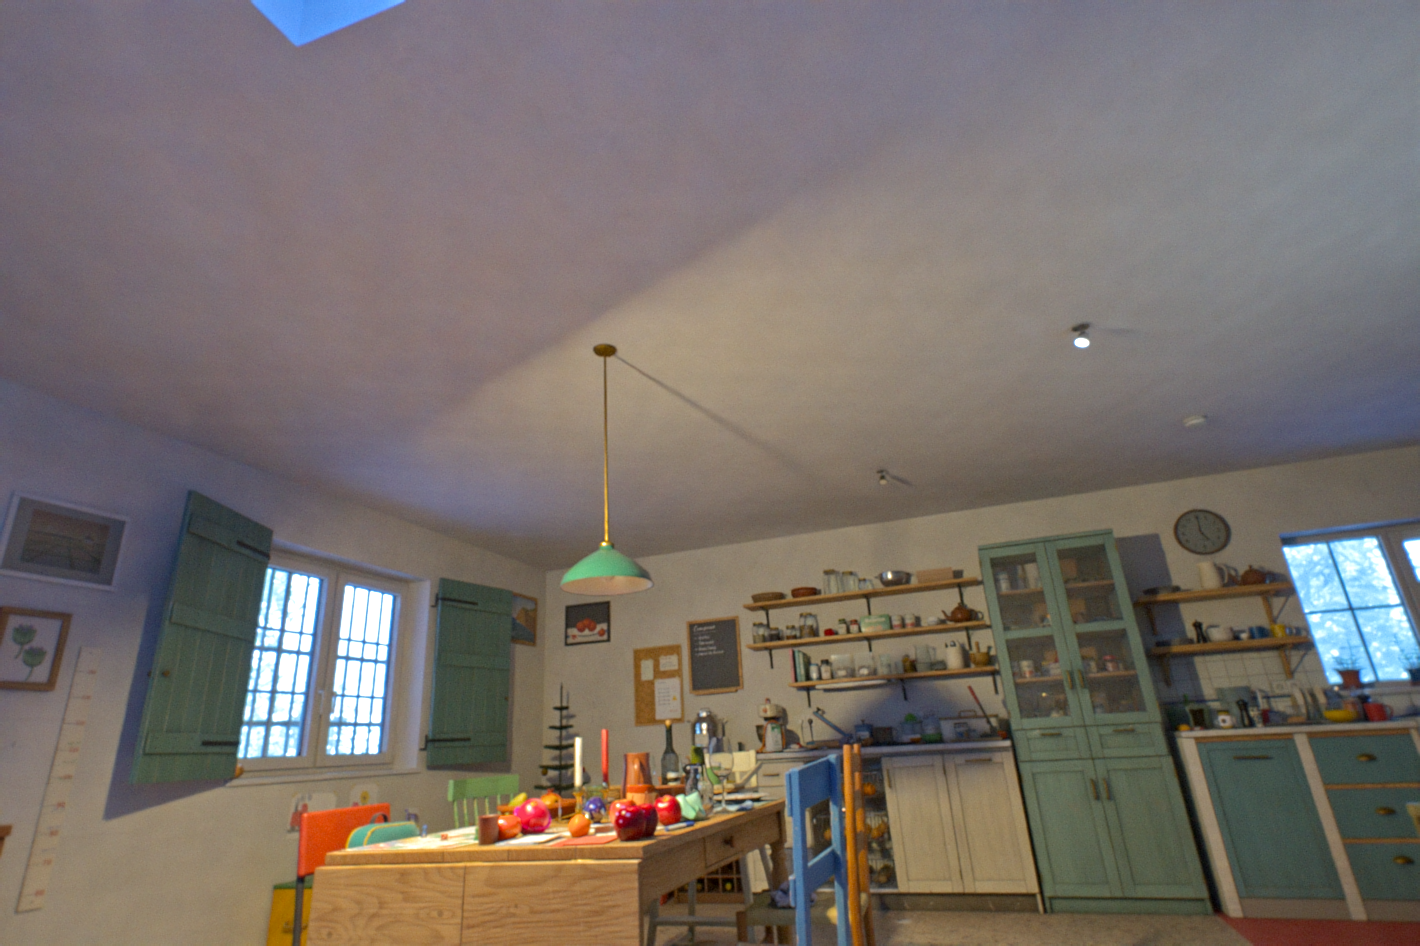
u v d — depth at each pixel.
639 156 2.111
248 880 3.653
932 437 4.208
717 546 6.190
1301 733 4.083
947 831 4.483
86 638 3.172
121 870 3.155
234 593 3.660
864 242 2.531
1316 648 4.647
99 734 3.159
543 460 4.200
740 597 5.991
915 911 4.449
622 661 6.162
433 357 3.079
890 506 5.406
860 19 1.754
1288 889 3.908
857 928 2.332
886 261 2.638
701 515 5.351
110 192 2.137
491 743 5.256
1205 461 4.863
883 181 2.261
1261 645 4.590
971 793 4.510
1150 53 1.894
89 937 3.015
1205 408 4.043
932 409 3.849
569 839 1.903
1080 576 5.197
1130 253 2.681
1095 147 2.184
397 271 2.536
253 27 1.693
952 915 4.300
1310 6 1.802
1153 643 4.939
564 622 6.455
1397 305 3.141
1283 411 4.146
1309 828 3.959
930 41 1.820
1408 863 3.791
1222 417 4.177
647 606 6.239
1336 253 2.762
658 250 2.507
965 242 2.564
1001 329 3.128
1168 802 4.196
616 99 1.925
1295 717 4.159
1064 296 2.920
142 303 2.631
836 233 2.477
